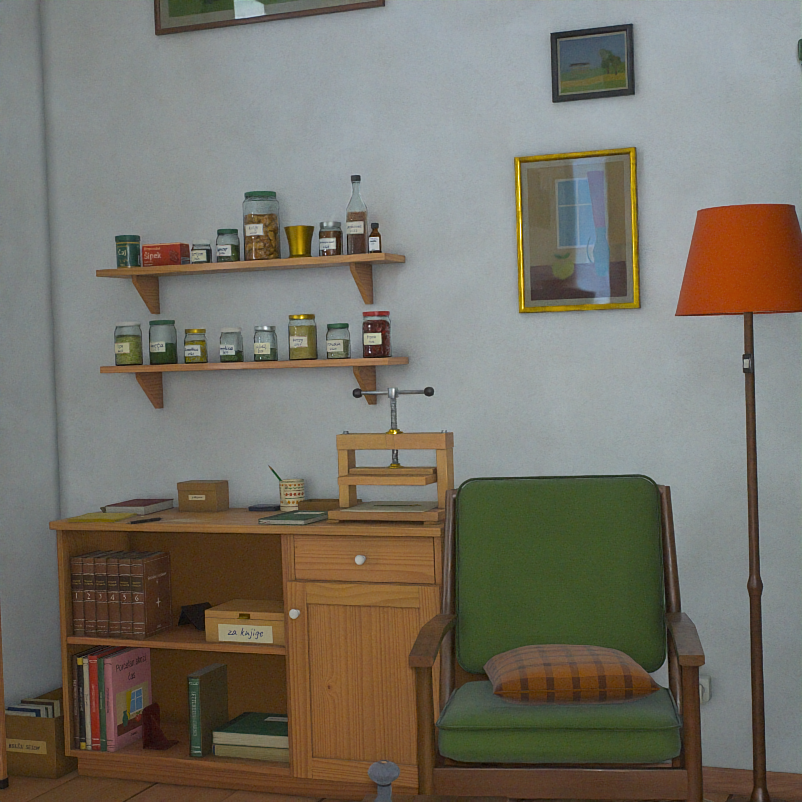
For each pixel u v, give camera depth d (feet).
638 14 13.149
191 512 14.558
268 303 14.672
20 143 15.162
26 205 15.239
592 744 10.329
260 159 14.636
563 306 13.475
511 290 13.708
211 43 14.787
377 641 12.921
